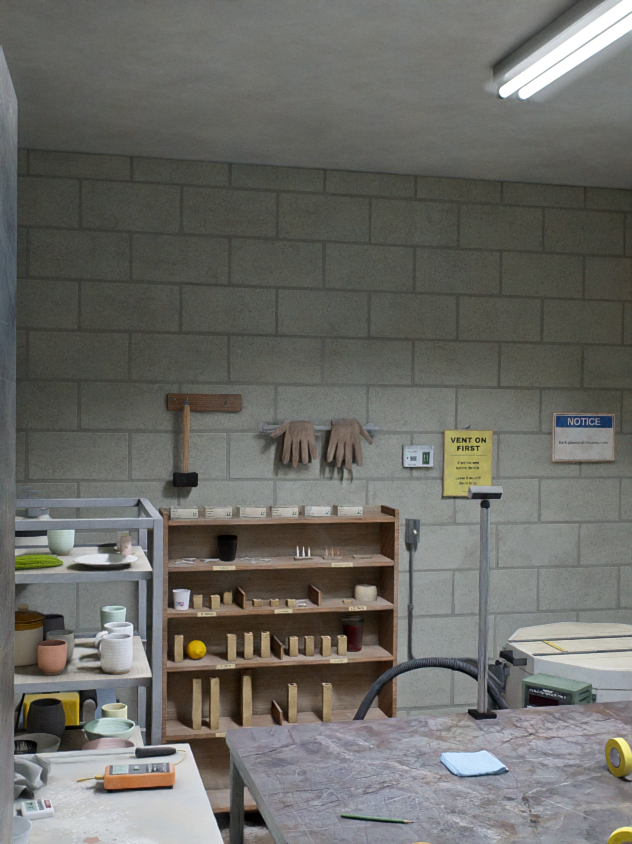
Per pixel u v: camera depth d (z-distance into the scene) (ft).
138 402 13.417
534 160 13.268
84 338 13.239
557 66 8.846
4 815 2.943
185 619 13.602
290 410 13.901
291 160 13.426
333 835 6.508
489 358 14.567
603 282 14.959
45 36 8.931
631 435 15.127
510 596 14.729
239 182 13.661
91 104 10.978
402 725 8.740
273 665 13.261
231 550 13.357
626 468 15.121
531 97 10.542
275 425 13.616
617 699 11.042
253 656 13.518
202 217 13.559
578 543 14.971
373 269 14.130
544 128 11.722
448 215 14.371
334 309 14.014
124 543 9.530
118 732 9.431
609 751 7.684
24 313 13.052
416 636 14.406
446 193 14.356
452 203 14.382
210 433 13.653
